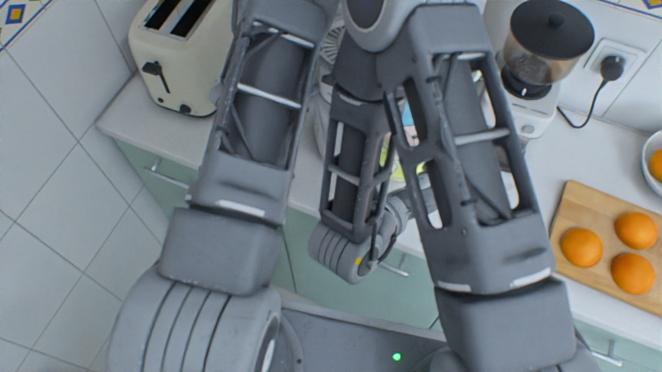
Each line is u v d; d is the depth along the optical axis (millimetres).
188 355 366
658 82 934
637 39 879
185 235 398
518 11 772
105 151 1114
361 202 539
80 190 1081
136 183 1278
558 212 936
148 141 1023
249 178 416
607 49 911
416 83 378
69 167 1022
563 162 1010
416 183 408
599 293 879
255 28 455
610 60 912
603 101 1025
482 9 408
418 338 574
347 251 584
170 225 405
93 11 932
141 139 1025
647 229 882
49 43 863
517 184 398
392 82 405
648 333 846
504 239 360
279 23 462
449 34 378
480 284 354
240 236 395
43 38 847
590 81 997
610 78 917
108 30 988
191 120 1049
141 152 1115
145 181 1280
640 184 987
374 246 582
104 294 1318
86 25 928
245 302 390
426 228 400
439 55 376
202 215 399
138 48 911
